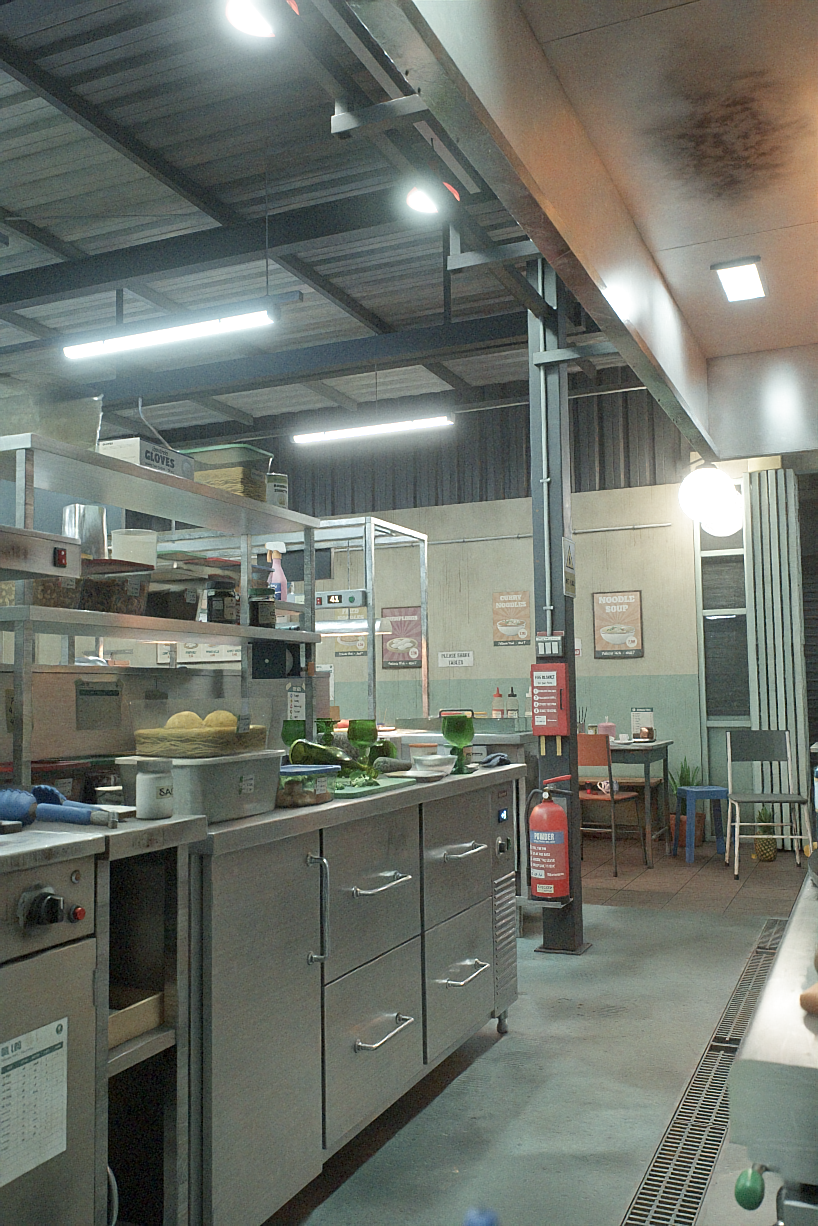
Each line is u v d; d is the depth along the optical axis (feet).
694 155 8.809
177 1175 5.728
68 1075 4.926
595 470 26.634
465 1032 9.727
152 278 18.476
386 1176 7.915
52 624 7.171
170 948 5.831
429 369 25.714
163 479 8.114
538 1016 11.742
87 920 5.113
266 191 15.536
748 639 24.848
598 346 14.728
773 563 23.629
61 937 4.949
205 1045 6.148
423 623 18.401
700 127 8.375
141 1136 6.171
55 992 4.873
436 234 18.797
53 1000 4.859
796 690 23.352
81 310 22.318
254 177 16.781
